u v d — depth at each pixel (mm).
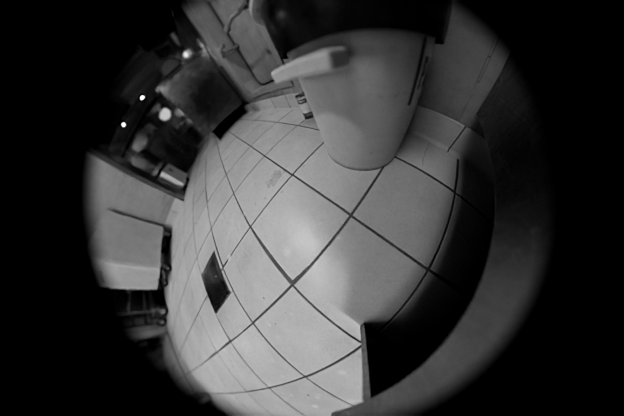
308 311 175
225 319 185
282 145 421
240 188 392
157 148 640
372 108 119
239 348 131
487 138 63
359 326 138
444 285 118
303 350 127
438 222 175
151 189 369
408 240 185
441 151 230
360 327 131
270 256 250
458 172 192
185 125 1618
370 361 53
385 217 218
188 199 640
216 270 272
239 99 826
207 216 409
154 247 324
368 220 226
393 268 173
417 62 52
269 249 258
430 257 155
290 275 219
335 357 108
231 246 294
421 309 115
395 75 71
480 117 76
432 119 199
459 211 161
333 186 281
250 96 697
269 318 178
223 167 550
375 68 70
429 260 153
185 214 556
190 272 309
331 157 307
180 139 1183
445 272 129
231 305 207
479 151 134
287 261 234
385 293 156
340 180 282
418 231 184
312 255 227
